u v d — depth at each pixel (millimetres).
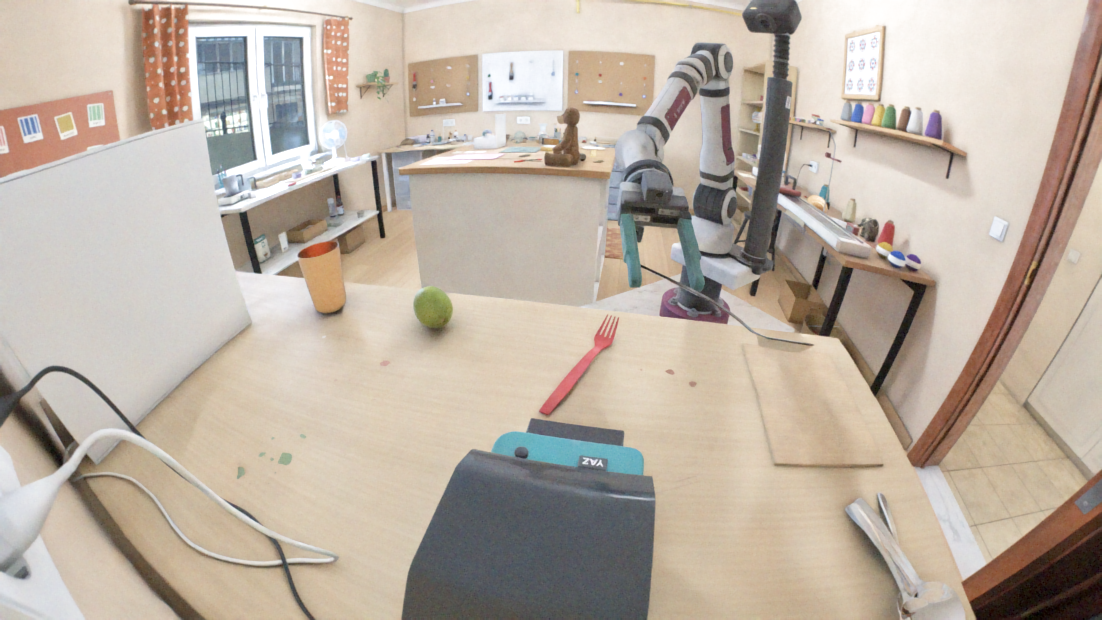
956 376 966
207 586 197
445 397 457
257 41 1931
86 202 233
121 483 250
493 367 509
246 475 318
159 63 1142
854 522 271
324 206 3264
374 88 3559
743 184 3877
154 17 978
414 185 1857
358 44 3058
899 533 242
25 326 168
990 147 721
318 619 207
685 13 3089
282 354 513
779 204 1981
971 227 897
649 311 928
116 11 782
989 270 804
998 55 555
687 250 408
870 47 1390
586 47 3536
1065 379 904
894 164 1429
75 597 62
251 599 203
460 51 3779
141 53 1048
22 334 164
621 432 347
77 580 74
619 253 3110
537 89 3874
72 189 209
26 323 169
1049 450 886
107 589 97
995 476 913
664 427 416
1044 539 177
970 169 858
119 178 276
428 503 327
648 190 418
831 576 229
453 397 457
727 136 639
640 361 522
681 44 3293
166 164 349
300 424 396
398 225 3808
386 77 3401
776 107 564
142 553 194
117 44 879
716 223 742
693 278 387
